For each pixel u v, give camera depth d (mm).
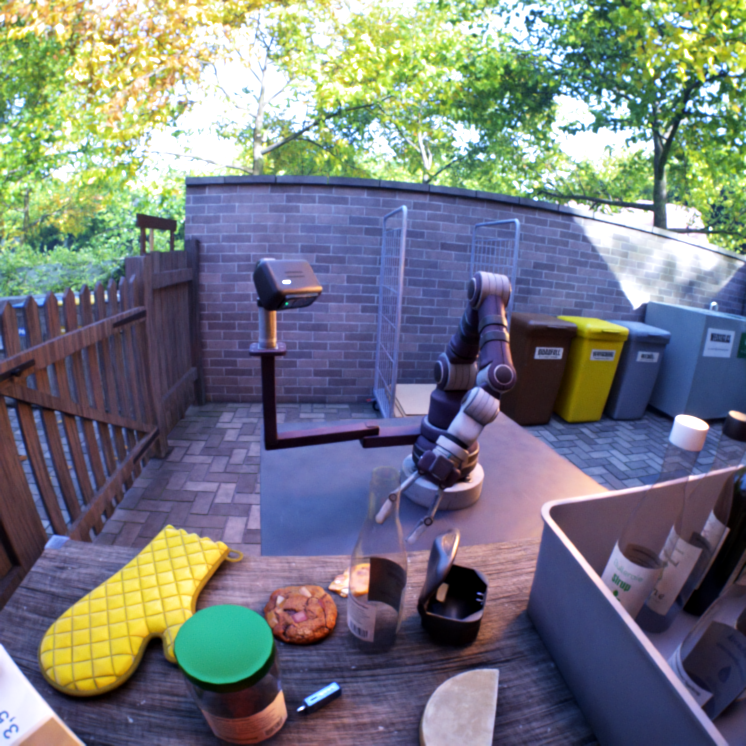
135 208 12165
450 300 3263
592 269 3349
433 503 498
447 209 3034
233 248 2904
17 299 2969
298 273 566
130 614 363
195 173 11716
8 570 850
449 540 409
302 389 3318
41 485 1098
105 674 281
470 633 397
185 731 263
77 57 10639
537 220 3150
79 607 350
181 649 243
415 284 3185
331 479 816
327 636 407
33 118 8598
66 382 1302
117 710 263
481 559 547
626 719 226
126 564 449
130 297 1899
